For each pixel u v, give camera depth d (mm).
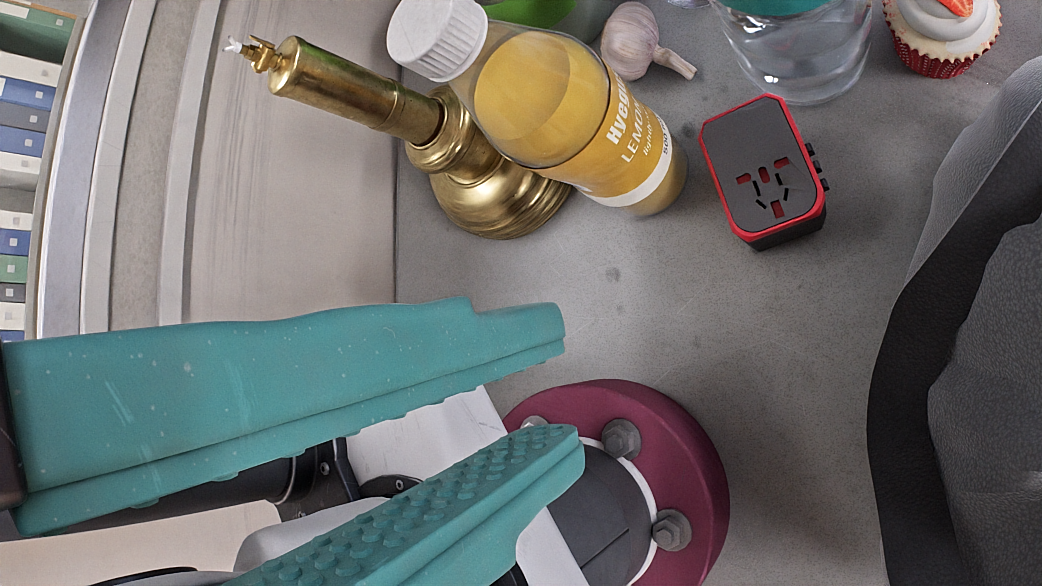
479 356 76
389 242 528
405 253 471
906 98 236
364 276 497
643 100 337
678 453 264
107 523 144
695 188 314
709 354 303
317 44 456
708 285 306
